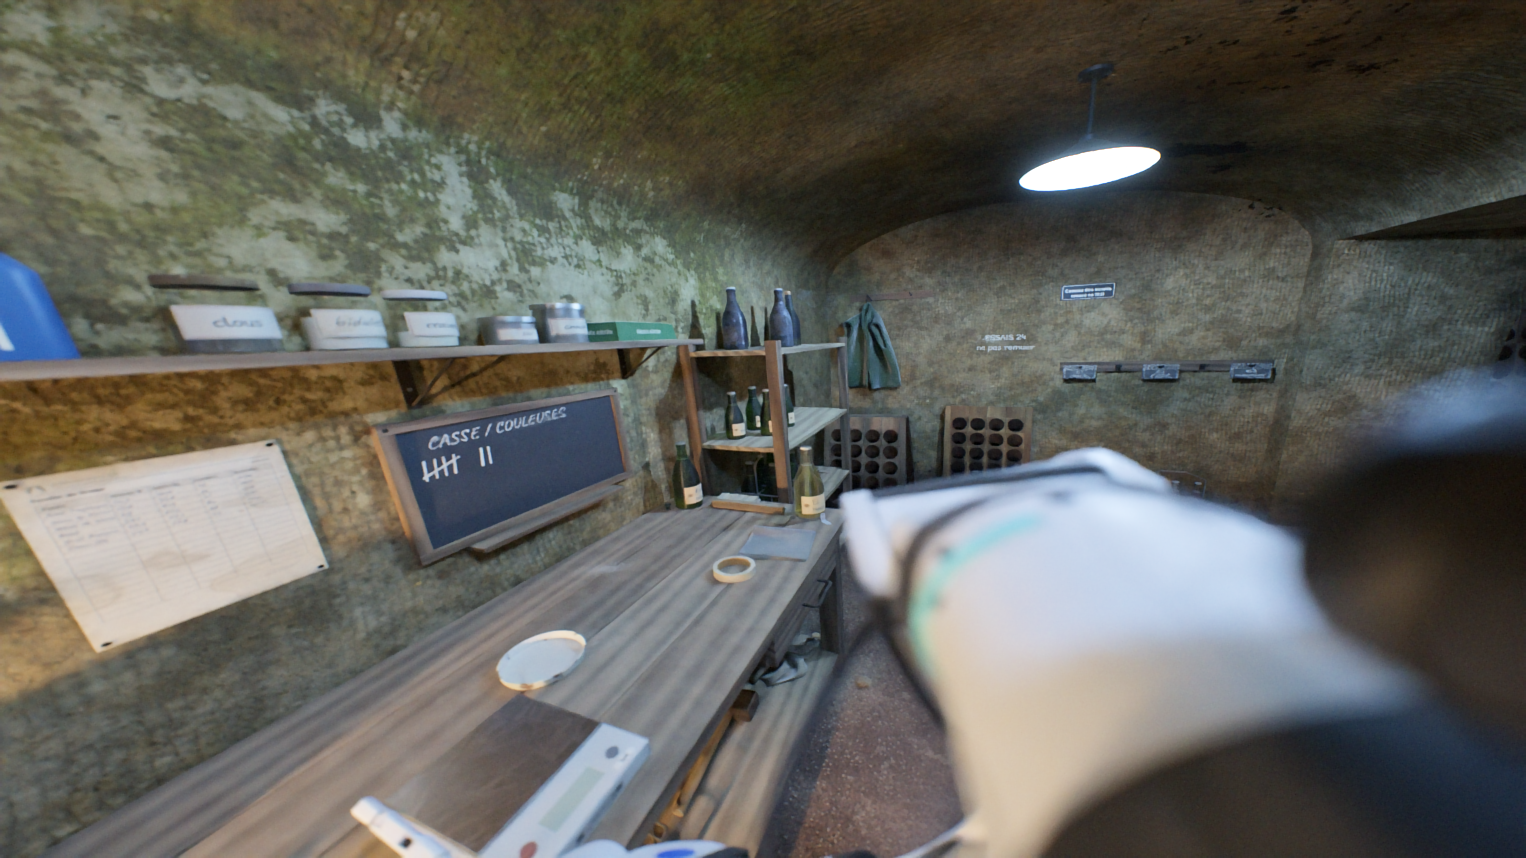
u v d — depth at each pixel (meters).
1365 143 1.539
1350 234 1.973
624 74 0.923
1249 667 0.064
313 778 0.573
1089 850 0.055
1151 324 2.506
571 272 1.133
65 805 0.514
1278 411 2.395
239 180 0.615
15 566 0.482
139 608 0.555
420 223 0.819
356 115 0.712
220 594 0.615
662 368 1.480
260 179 0.633
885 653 1.583
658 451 1.474
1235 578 0.081
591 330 1.087
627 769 0.542
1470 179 1.456
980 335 2.836
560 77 0.863
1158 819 0.051
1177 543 0.095
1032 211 2.548
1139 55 1.196
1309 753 0.050
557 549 1.124
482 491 0.932
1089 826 0.057
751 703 1.204
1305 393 2.250
